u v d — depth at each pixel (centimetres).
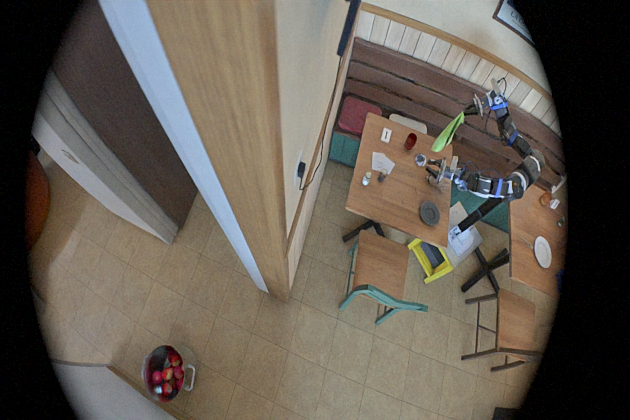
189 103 42.6
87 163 121.9
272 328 200.9
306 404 182.0
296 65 50.9
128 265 216.3
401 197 159.7
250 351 194.6
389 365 191.5
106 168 135.6
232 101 38.1
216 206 84.8
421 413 178.6
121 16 33.1
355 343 197.4
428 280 206.6
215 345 195.6
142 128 152.0
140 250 221.4
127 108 135.9
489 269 209.4
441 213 156.1
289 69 46.9
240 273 215.9
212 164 57.8
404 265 173.2
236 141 46.4
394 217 154.8
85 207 235.6
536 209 158.2
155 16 29.9
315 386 186.4
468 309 205.9
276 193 57.7
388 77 199.2
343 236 226.0
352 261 202.3
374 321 203.3
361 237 180.1
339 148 233.9
